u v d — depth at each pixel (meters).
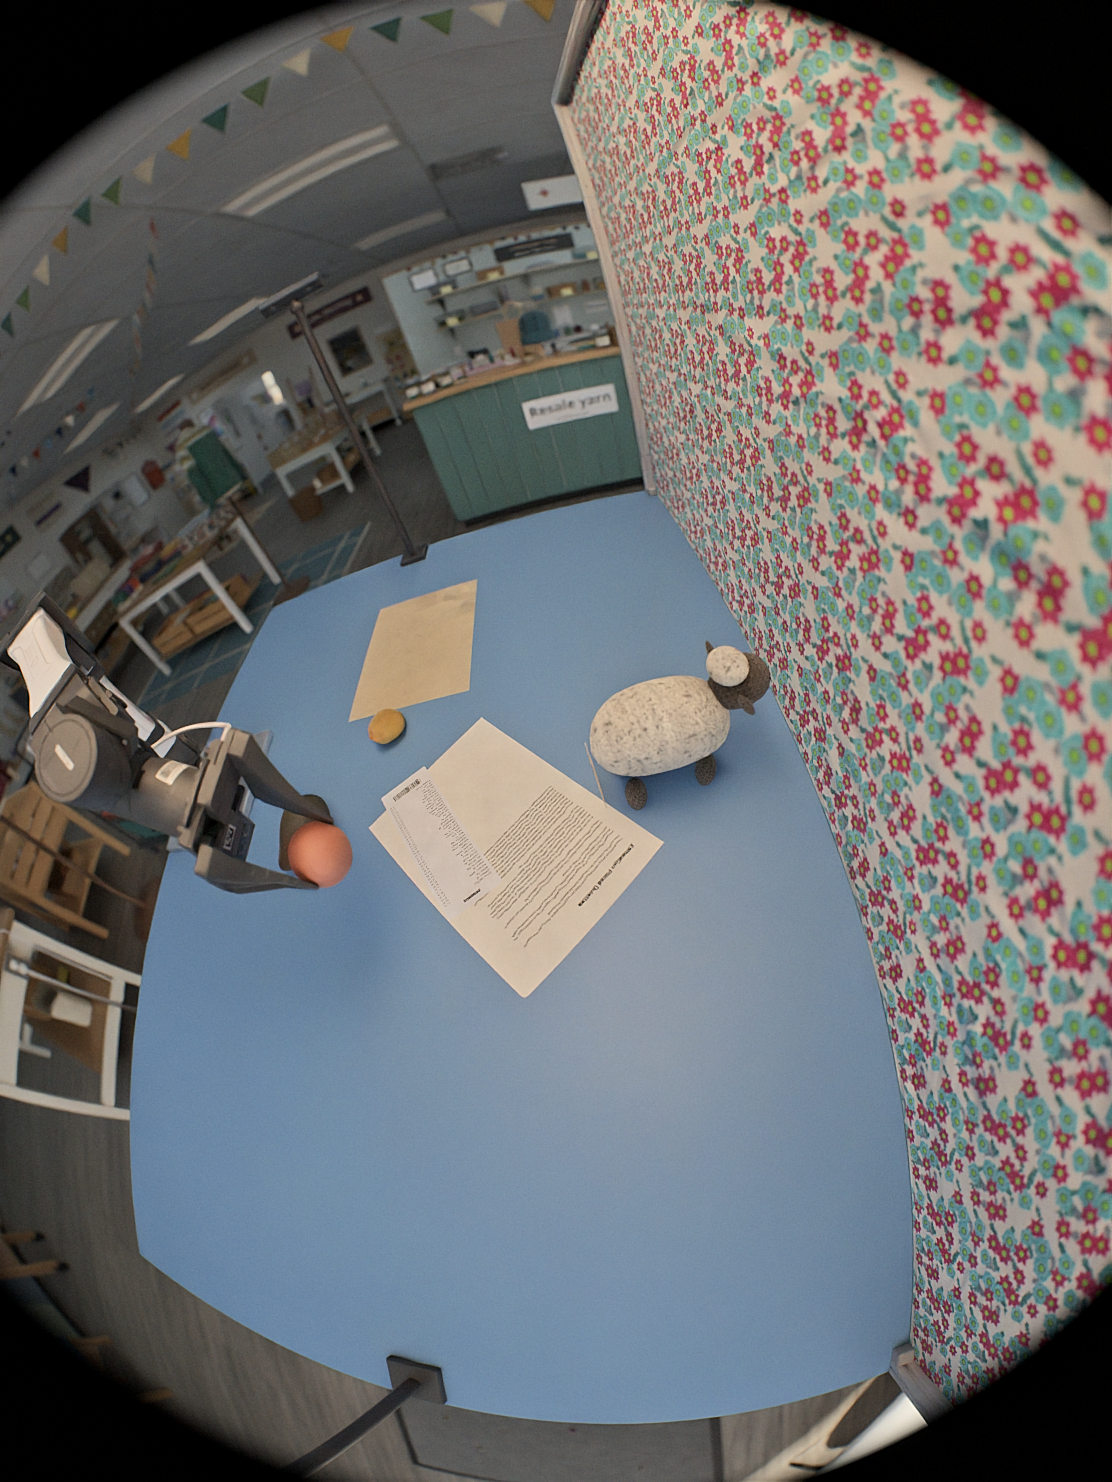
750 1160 0.261
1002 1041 0.143
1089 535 0.078
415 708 0.669
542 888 0.465
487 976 0.422
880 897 0.319
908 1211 0.173
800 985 0.343
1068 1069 0.084
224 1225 0.253
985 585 0.151
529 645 0.688
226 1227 0.251
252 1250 0.234
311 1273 0.223
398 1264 0.238
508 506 2.615
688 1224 0.236
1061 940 0.113
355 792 0.603
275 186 0.953
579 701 0.600
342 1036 0.406
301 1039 0.409
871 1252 0.160
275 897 0.532
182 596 4.220
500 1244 0.251
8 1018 0.596
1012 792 0.157
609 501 0.919
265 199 1.046
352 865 0.535
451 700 0.659
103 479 4.433
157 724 0.507
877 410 0.180
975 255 0.053
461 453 2.299
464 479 2.436
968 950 0.193
